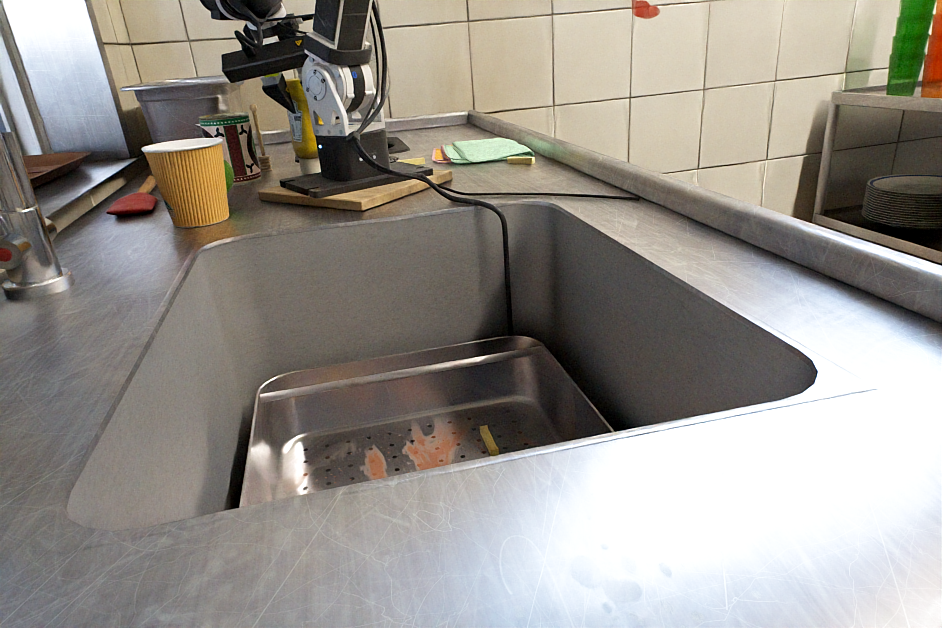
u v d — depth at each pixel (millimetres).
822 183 1810
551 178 900
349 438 790
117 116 1197
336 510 285
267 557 262
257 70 895
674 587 233
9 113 1162
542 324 838
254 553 265
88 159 1212
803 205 1886
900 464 287
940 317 403
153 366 478
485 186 885
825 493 273
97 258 691
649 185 730
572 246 728
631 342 609
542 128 1635
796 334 408
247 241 741
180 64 1411
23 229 572
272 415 764
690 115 1710
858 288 464
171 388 510
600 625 220
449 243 793
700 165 1768
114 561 267
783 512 264
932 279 405
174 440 493
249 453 624
